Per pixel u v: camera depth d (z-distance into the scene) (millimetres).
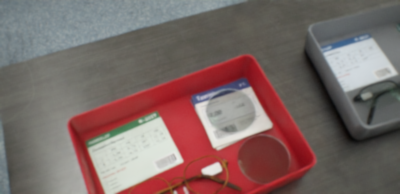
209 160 515
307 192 499
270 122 541
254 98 557
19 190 496
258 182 498
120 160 513
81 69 590
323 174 511
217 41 618
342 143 533
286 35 625
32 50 1733
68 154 522
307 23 638
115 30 1792
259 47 613
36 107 556
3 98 563
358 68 590
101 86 575
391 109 556
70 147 527
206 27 632
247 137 532
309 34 574
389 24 630
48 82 578
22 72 586
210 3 1879
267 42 618
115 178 501
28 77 582
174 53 606
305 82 582
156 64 595
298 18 644
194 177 494
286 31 630
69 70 588
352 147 530
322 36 606
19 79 580
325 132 541
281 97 568
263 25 635
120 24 1810
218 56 604
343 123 548
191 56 603
